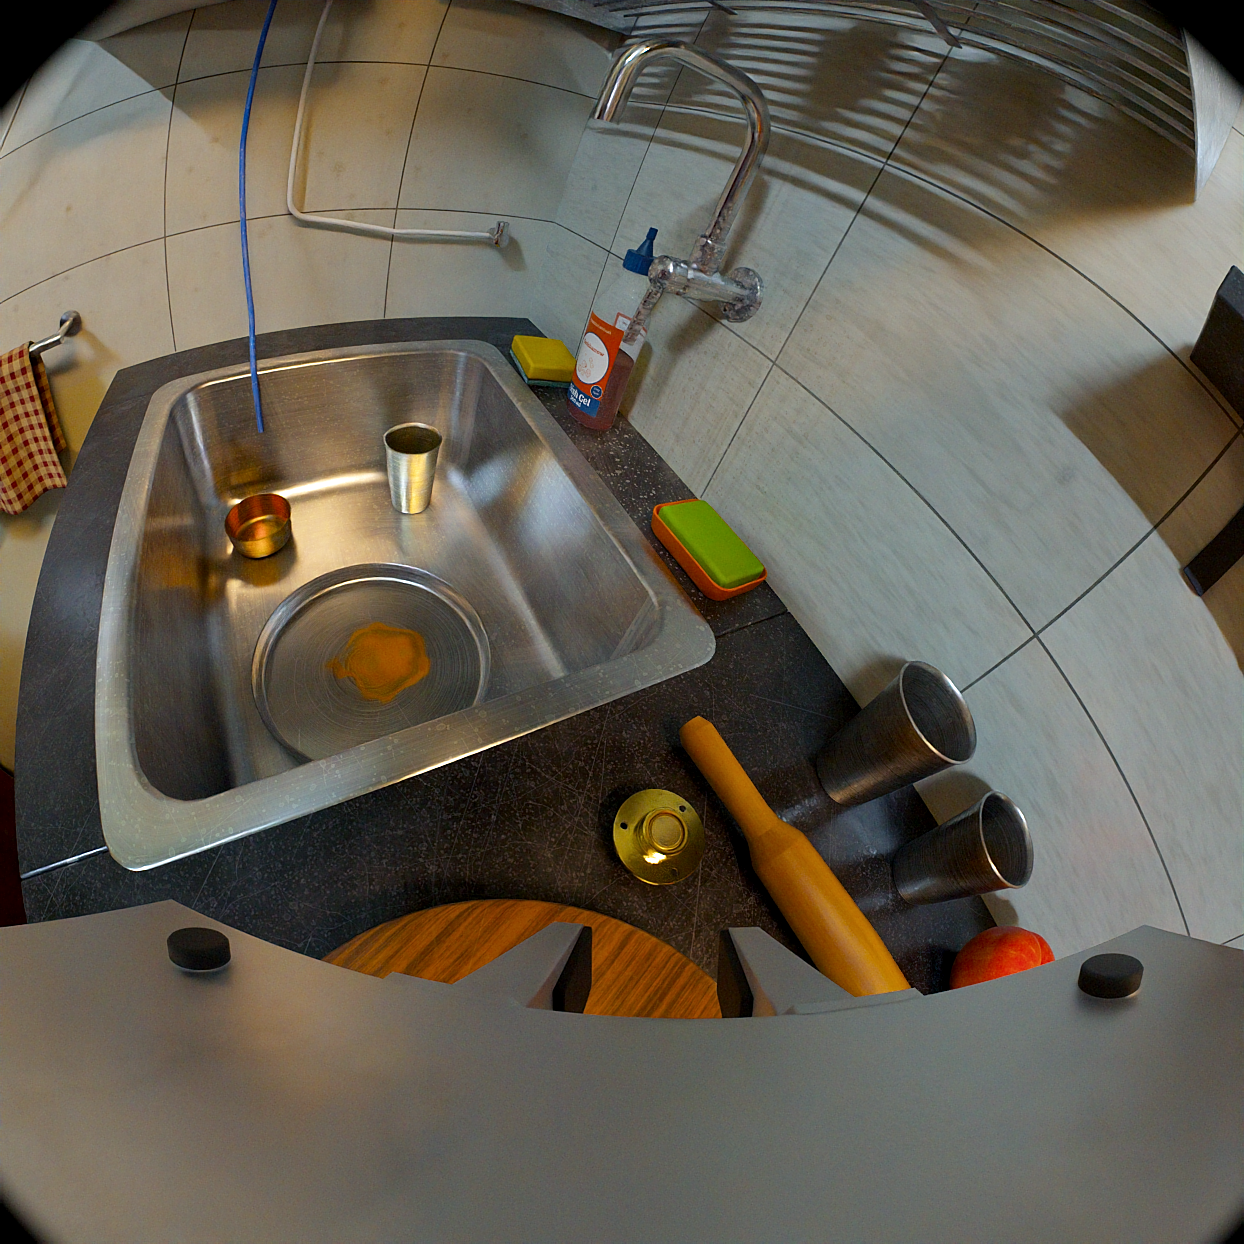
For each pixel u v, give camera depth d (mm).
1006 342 216
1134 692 207
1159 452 160
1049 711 262
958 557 296
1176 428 145
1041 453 225
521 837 250
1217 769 157
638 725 315
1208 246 70
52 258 148
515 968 66
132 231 214
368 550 544
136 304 288
